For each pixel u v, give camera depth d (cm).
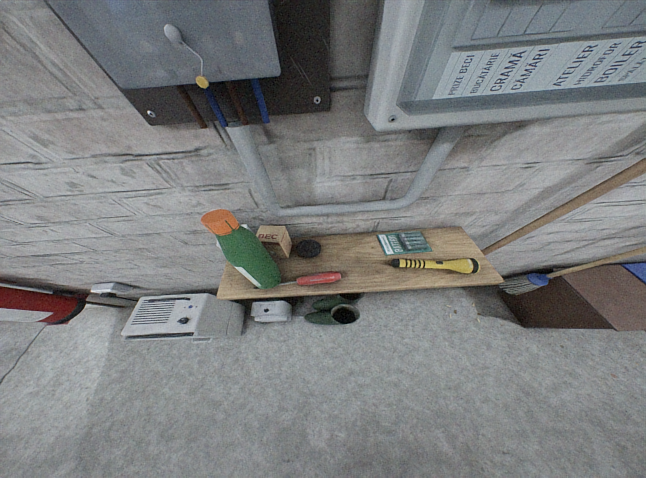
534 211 47.1
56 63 18.7
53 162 28.5
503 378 95.7
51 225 42.7
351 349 107.9
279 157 29.5
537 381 94.2
